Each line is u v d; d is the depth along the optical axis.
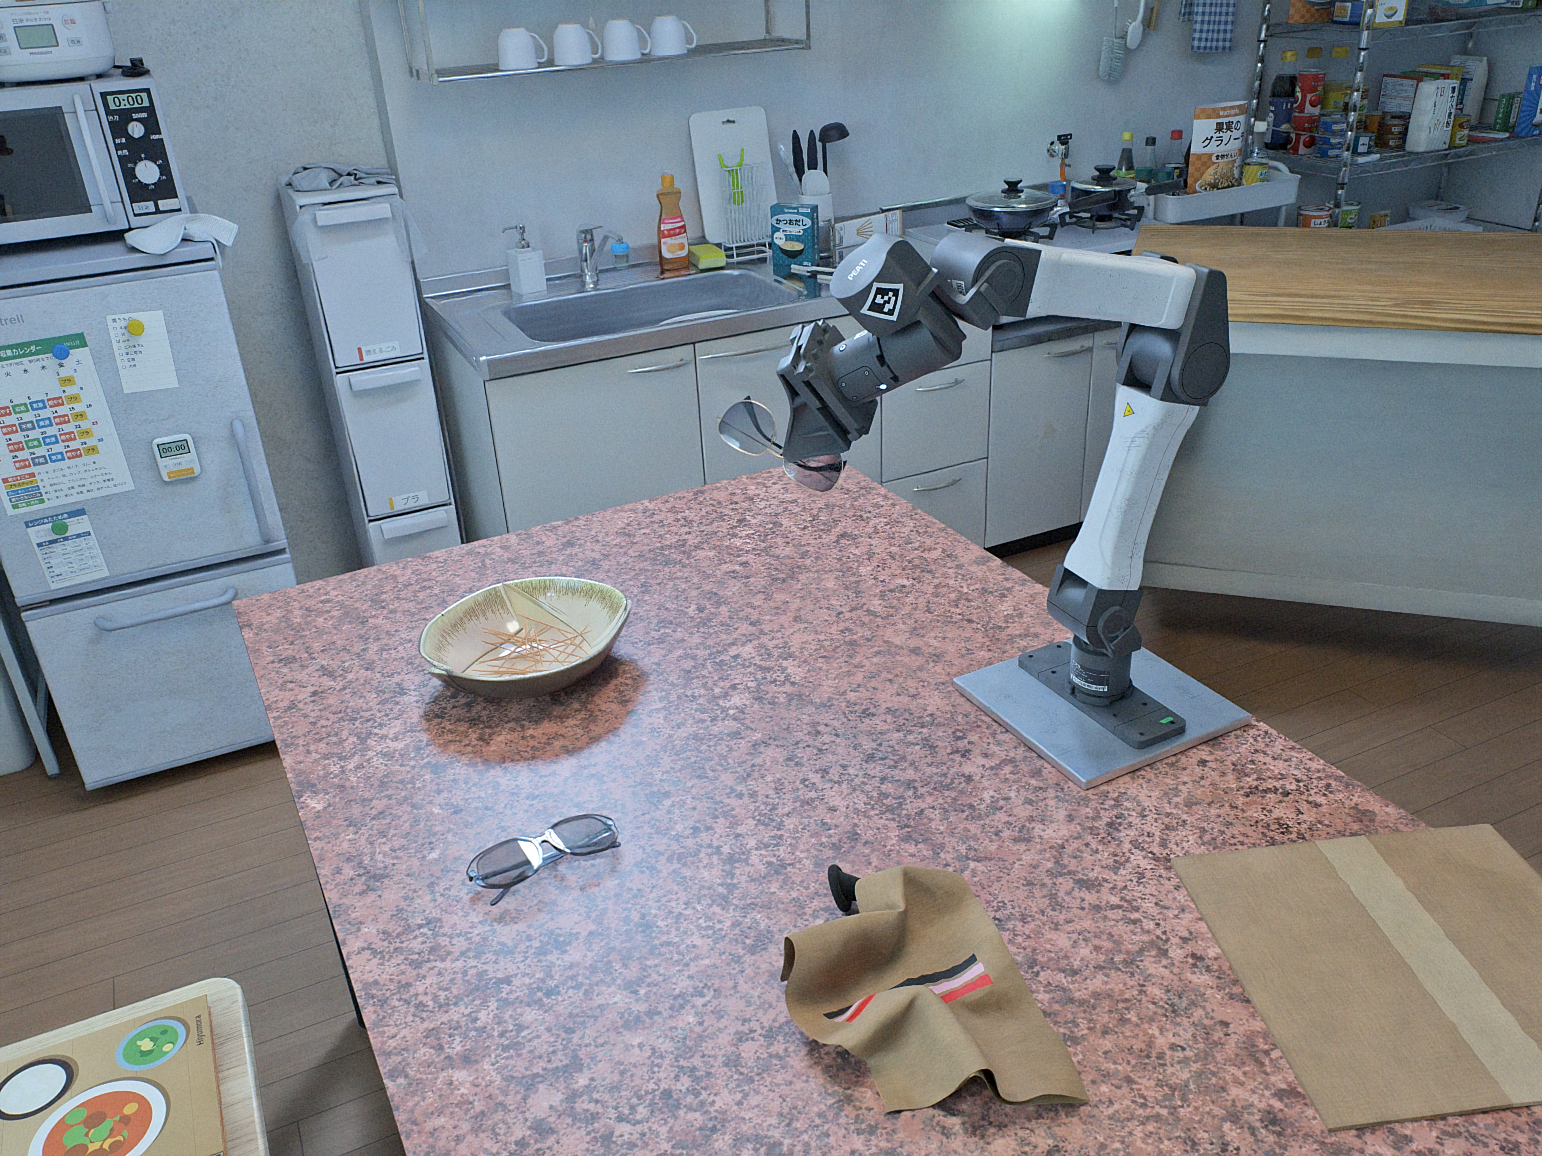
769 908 1.113
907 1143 0.894
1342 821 1.181
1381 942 1.036
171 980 2.119
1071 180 3.518
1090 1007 0.997
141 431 2.289
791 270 2.941
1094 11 3.331
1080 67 3.382
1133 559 1.262
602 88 2.861
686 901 1.125
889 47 3.122
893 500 1.869
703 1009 1.013
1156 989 1.010
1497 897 1.078
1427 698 2.682
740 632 1.544
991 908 1.100
